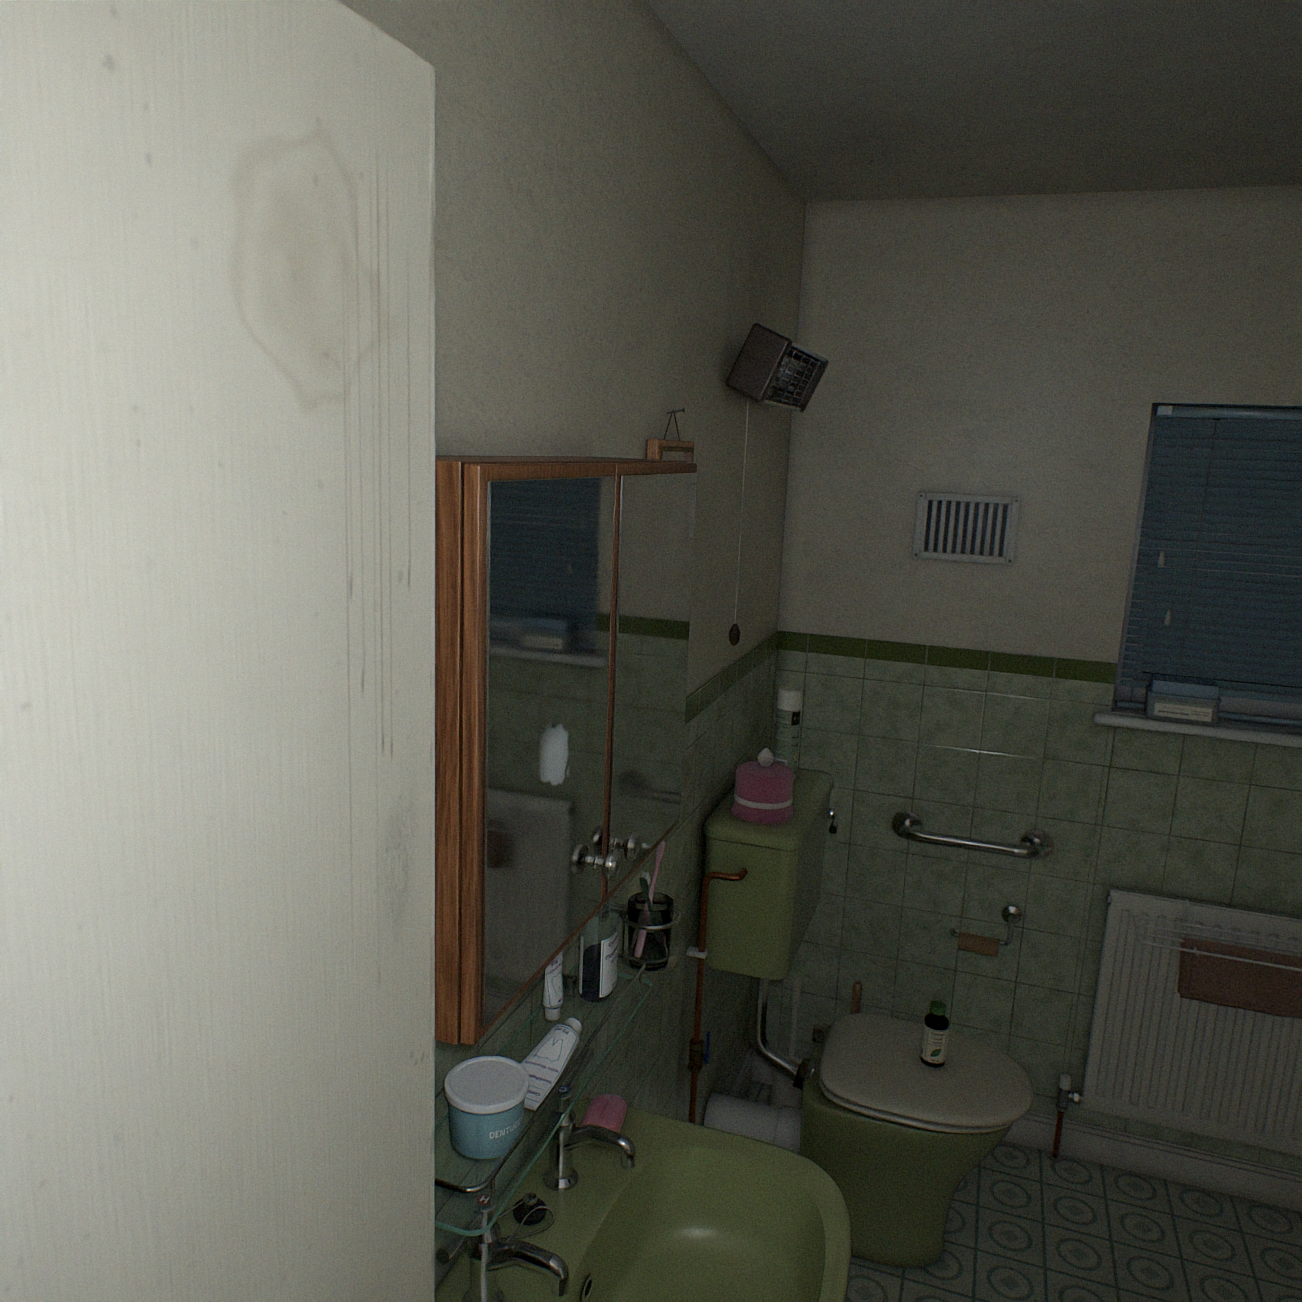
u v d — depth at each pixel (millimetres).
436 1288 1210
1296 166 2070
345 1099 706
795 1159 1448
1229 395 2316
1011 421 2474
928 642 2628
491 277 1097
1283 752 2400
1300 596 2386
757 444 2318
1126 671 2536
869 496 2613
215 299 517
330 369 609
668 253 1620
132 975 511
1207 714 2406
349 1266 733
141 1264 538
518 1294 1202
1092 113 1807
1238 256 2264
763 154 2105
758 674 2555
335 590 636
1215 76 1613
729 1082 2743
